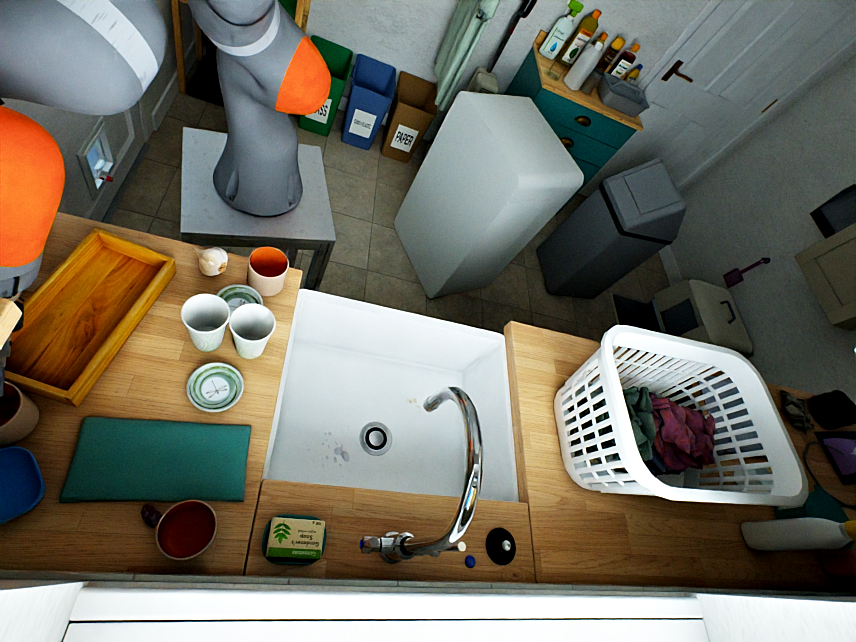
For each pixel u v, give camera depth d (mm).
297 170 1167
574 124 2364
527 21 2295
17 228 408
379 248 2316
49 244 812
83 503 650
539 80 2234
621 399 829
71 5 403
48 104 462
